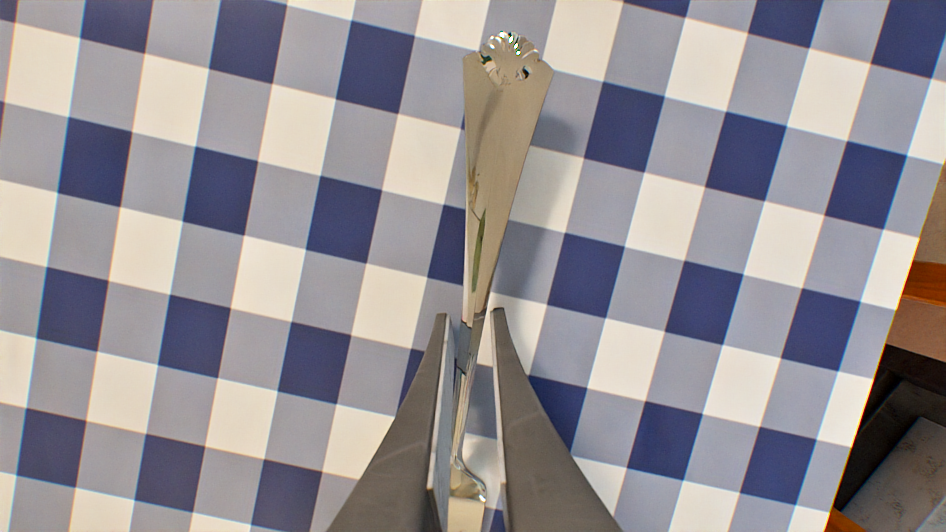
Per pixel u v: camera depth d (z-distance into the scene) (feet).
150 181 0.541
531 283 0.555
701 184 0.545
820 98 0.536
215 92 0.531
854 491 2.499
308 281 0.553
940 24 0.528
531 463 0.319
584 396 0.569
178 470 0.576
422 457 0.336
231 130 0.536
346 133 0.537
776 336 0.563
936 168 0.544
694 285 0.556
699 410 0.572
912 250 0.554
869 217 0.550
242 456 0.574
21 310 0.555
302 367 0.564
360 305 0.557
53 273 0.551
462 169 0.541
